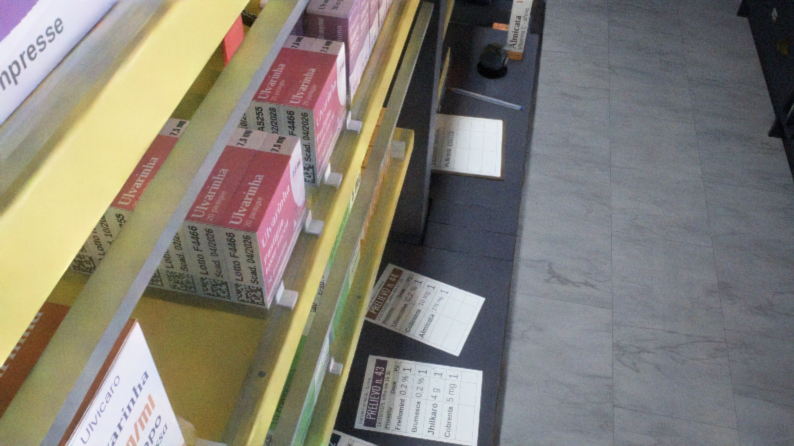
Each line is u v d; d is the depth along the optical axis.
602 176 2.534
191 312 0.443
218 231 0.394
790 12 2.702
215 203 0.403
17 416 0.161
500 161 1.197
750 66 3.061
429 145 0.969
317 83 0.485
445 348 0.941
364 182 0.582
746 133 2.737
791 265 2.274
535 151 2.614
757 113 2.829
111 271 0.191
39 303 0.172
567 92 2.875
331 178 0.520
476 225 1.099
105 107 0.186
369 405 0.880
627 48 3.119
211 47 0.247
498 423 1.856
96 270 0.191
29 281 0.166
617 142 2.668
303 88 0.480
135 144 0.206
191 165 0.221
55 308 0.269
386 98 0.910
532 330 2.064
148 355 0.281
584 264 2.245
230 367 0.417
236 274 0.420
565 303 2.136
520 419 1.866
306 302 0.467
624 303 2.144
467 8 1.824
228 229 0.391
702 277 2.226
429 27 0.826
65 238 0.178
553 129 2.707
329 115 0.513
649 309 2.131
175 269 0.428
